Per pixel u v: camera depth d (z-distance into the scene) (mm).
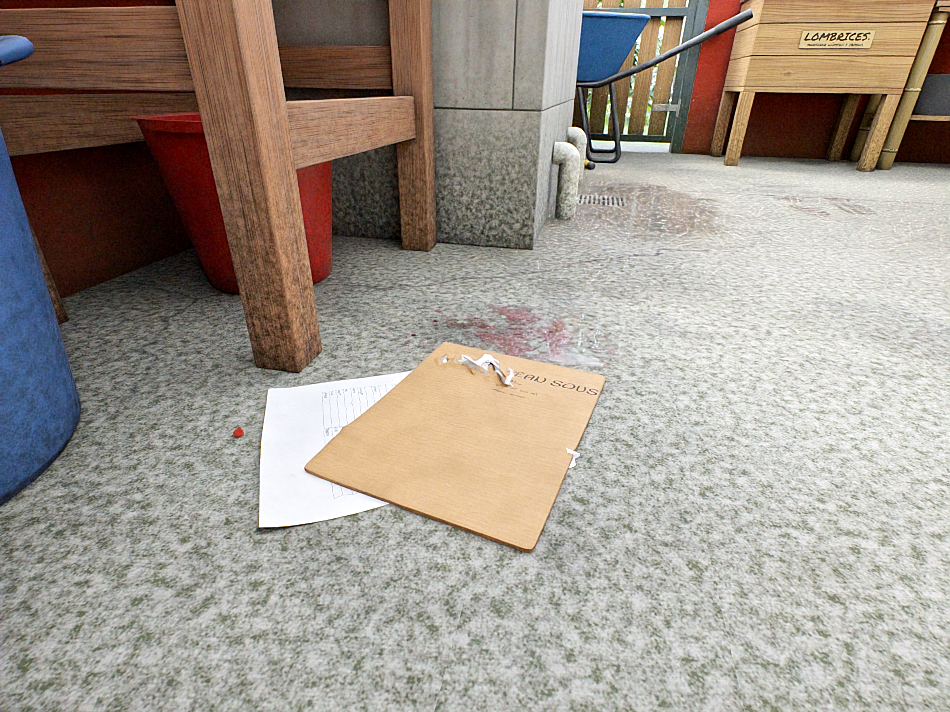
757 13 2075
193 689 290
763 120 2555
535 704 286
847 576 363
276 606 337
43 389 436
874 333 729
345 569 363
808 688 295
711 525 404
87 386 576
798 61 2071
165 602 338
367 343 680
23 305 411
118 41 488
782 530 401
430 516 405
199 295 825
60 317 718
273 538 387
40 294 441
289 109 556
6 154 412
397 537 390
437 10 912
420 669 302
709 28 2433
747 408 553
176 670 299
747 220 1347
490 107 966
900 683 298
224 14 439
